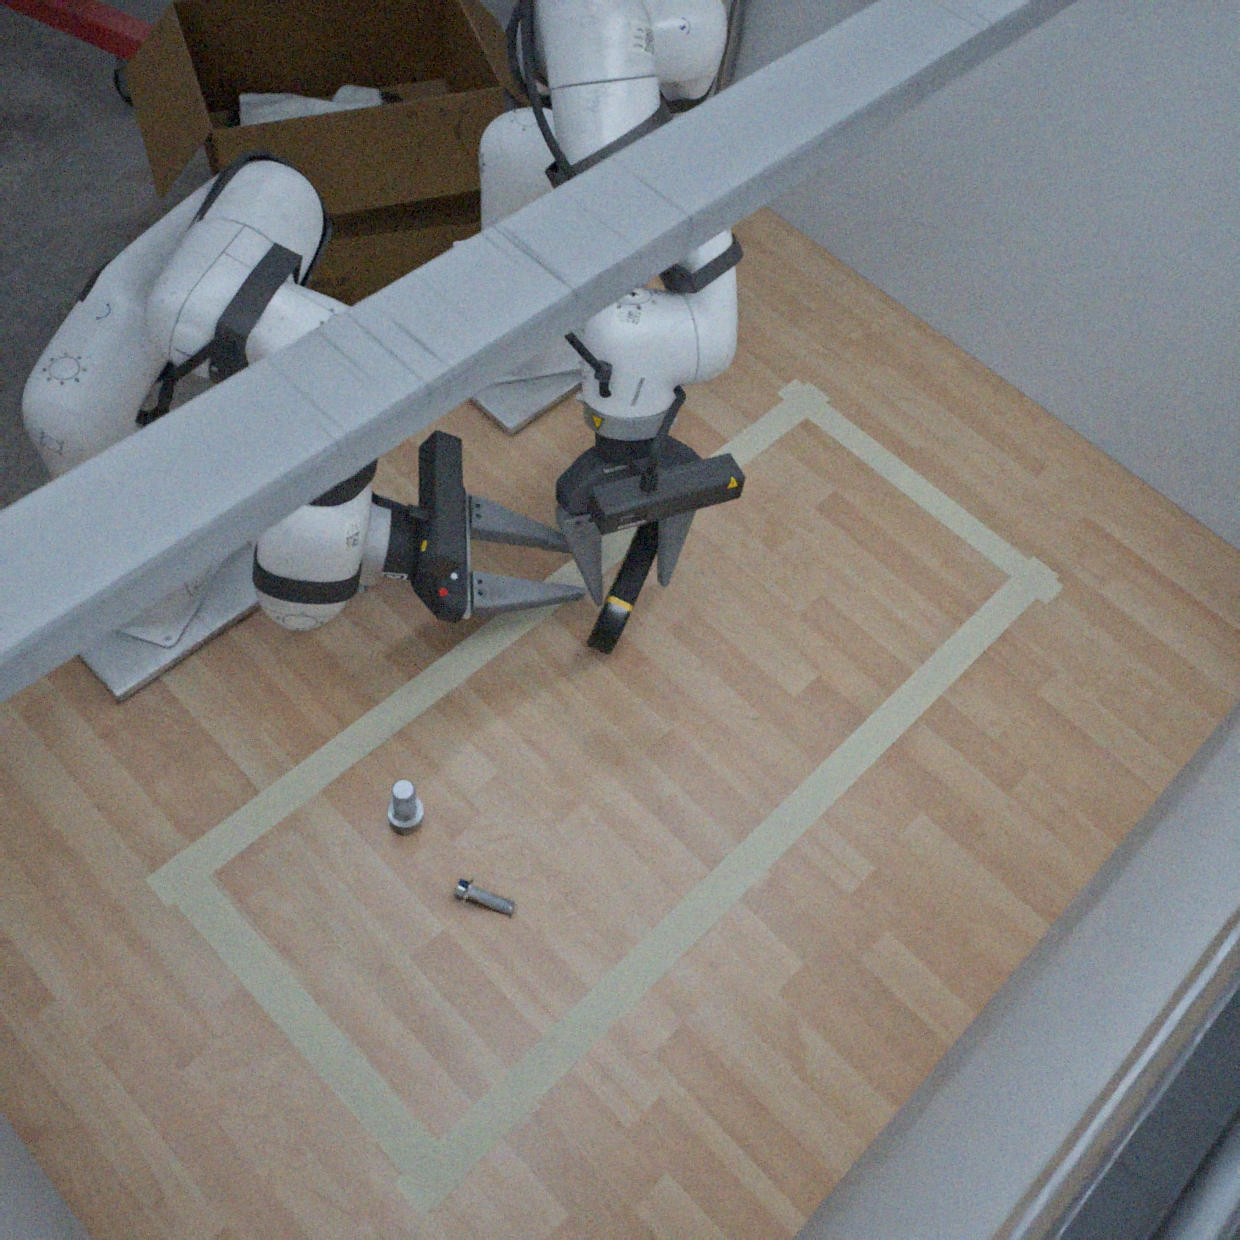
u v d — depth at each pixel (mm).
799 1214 958
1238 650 1272
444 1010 1013
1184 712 1227
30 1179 858
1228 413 1253
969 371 1441
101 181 2591
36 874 1039
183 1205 922
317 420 319
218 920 1033
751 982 1048
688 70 998
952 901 1102
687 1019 1027
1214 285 1185
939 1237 540
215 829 1073
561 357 1360
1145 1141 260
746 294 1472
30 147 2624
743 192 383
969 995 1060
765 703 1188
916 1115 895
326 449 315
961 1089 811
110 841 1059
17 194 2549
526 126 1140
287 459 311
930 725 1193
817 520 1308
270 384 323
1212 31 1055
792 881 1098
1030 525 1331
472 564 1239
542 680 1179
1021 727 1201
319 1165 945
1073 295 1305
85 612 286
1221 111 1088
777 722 1179
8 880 1034
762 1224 952
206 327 807
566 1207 946
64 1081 959
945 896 1104
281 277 826
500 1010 1017
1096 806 1164
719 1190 962
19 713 1112
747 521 1298
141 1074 966
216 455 310
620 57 879
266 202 852
